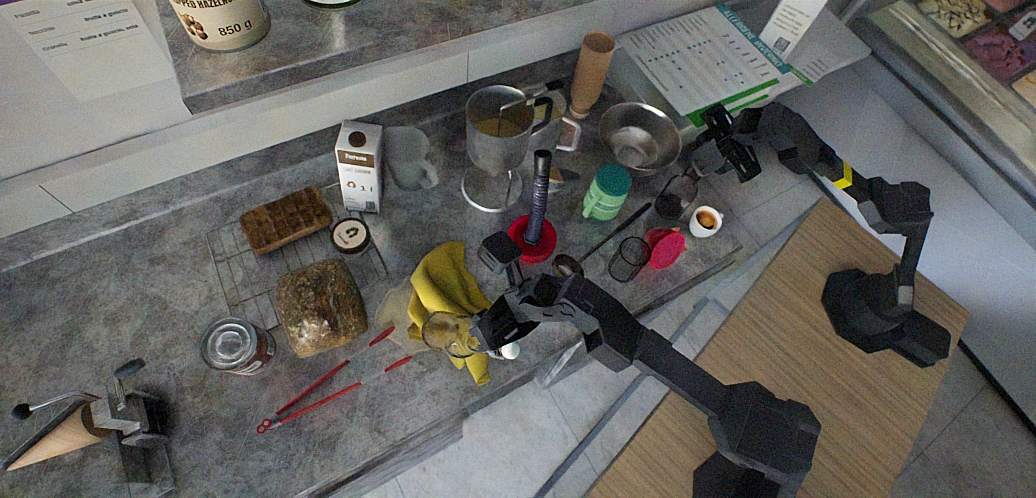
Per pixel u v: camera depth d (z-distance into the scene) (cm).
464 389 90.5
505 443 169.5
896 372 110.0
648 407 182.5
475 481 162.3
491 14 70.8
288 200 100.9
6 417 76.6
